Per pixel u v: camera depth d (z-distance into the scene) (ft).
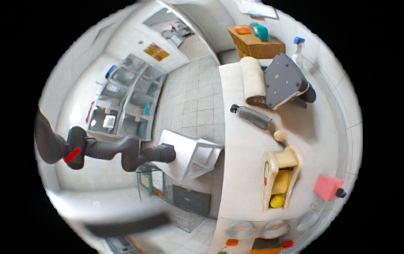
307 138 0.654
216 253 0.631
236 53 4.500
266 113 1.000
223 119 4.385
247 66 0.910
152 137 7.031
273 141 0.916
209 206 3.846
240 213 0.886
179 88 6.524
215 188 3.948
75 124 2.615
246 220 0.798
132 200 4.288
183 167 2.137
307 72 0.531
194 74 6.064
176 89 6.687
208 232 2.379
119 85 4.083
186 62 6.824
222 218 0.980
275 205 0.474
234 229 0.808
